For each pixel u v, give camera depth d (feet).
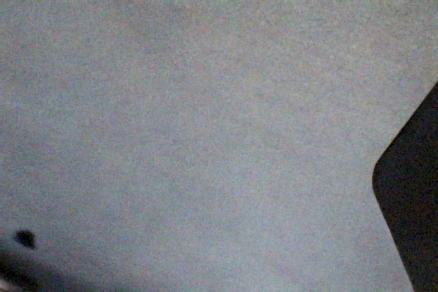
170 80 6.828
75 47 7.021
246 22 5.781
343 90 5.966
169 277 10.880
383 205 0.312
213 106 6.886
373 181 0.319
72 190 9.754
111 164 8.688
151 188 8.772
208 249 9.520
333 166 6.885
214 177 7.952
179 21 6.098
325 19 5.413
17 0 6.785
